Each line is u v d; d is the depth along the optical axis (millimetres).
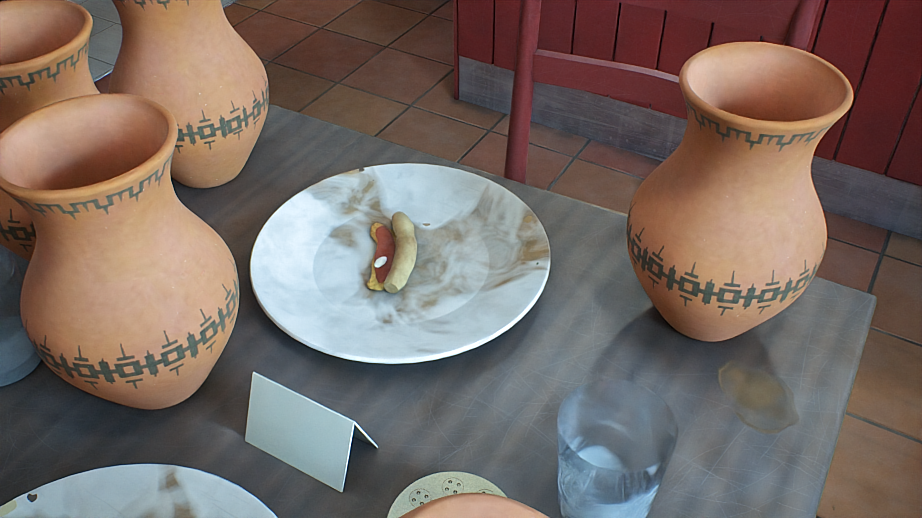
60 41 716
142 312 581
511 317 725
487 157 2244
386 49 2676
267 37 2739
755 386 697
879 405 1634
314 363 719
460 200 859
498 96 2377
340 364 718
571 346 731
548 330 745
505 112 2397
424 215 850
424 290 771
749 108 665
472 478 604
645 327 747
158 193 567
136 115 595
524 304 737
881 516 1459
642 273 685
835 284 785
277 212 831
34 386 702
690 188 637
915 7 1706
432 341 712
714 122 585
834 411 678
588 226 849
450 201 860
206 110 801
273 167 926
